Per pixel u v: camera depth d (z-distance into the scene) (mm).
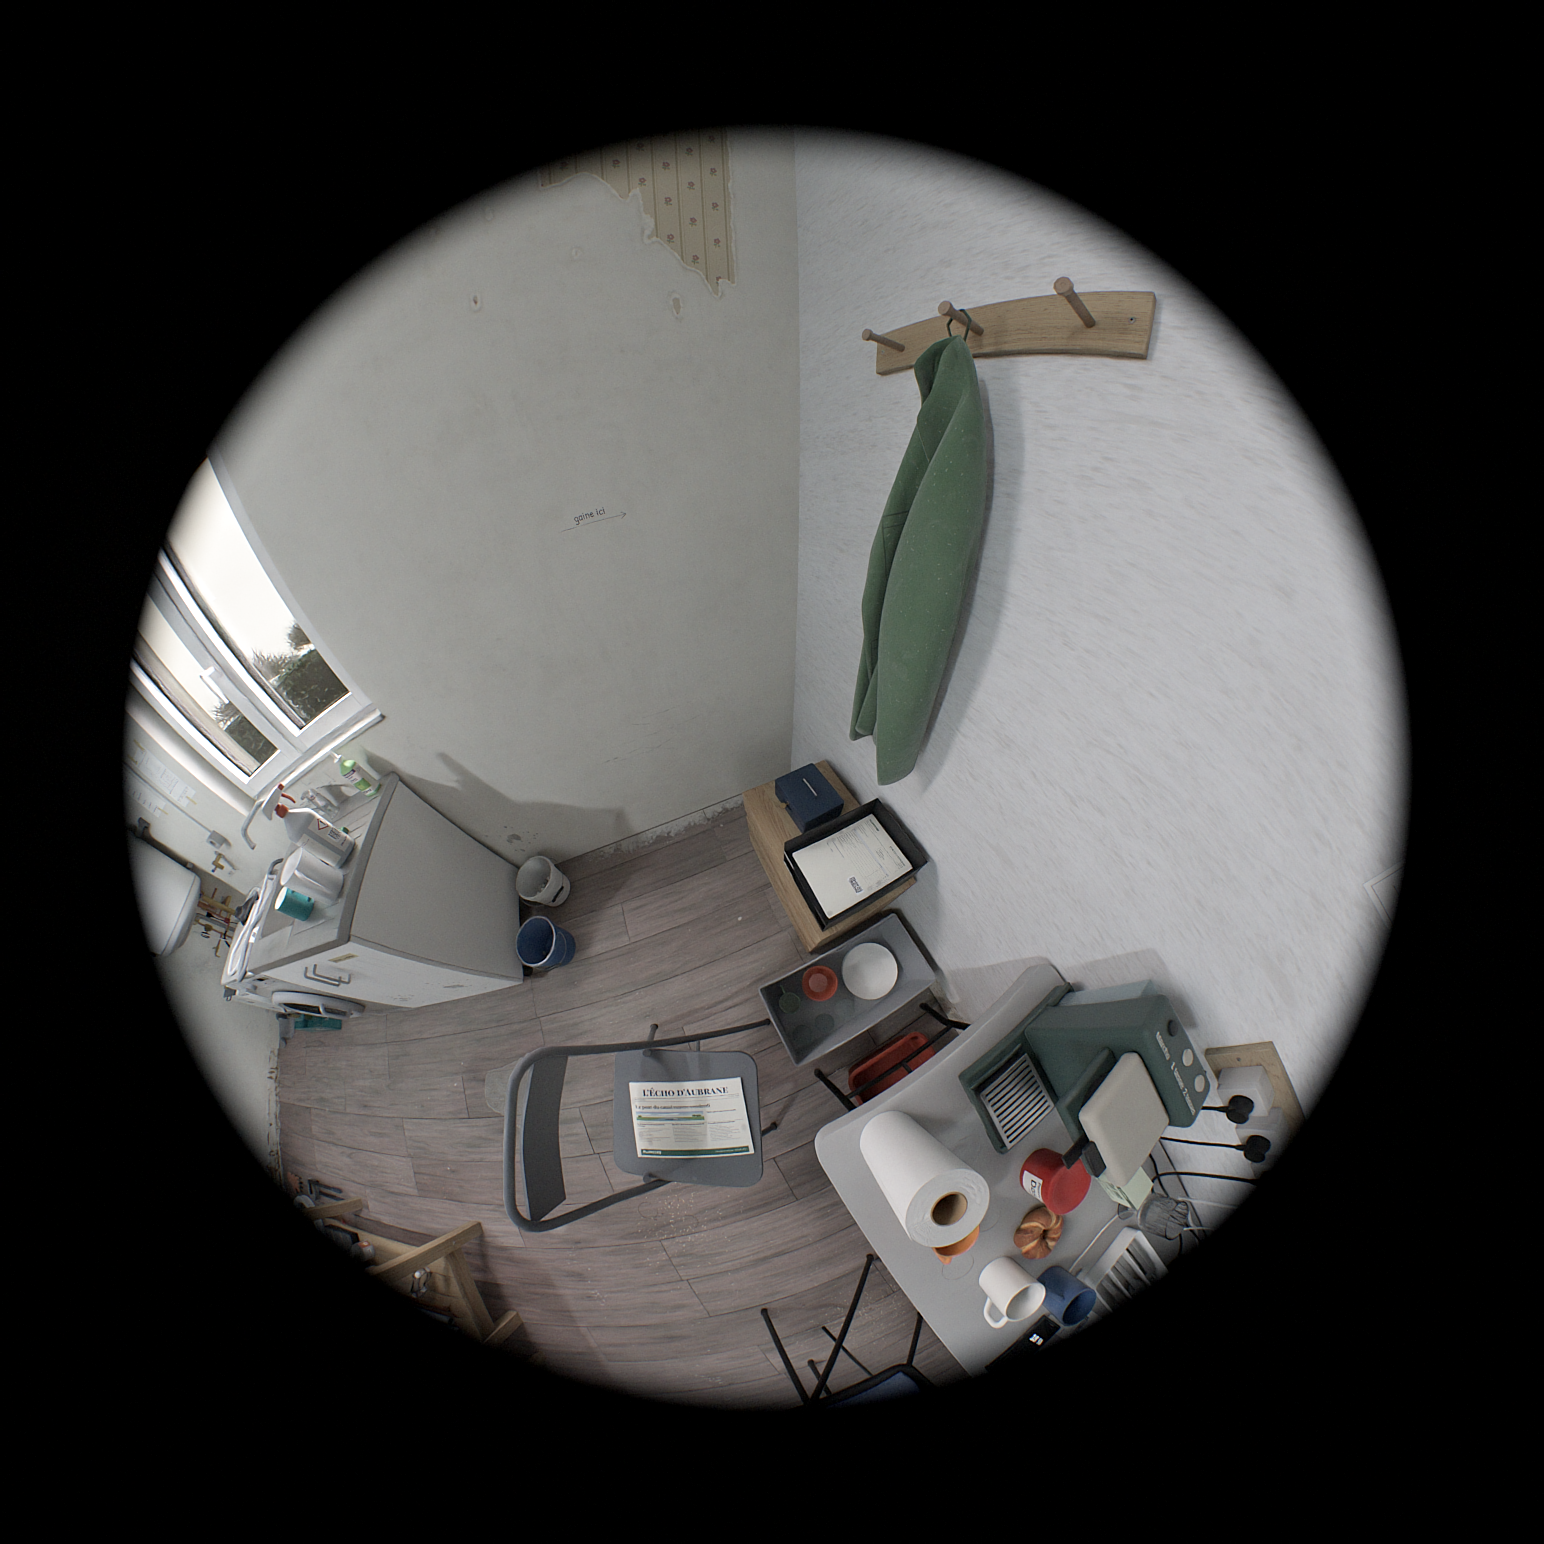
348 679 421
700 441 499
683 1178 341
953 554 328
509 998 895
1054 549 259
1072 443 157
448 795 804
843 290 190
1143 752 239
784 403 477
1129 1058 133
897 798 854
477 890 876
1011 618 370
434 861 706
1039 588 307
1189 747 178
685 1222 390
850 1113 334
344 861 392
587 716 918
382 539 284
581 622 707
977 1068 313
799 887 862
